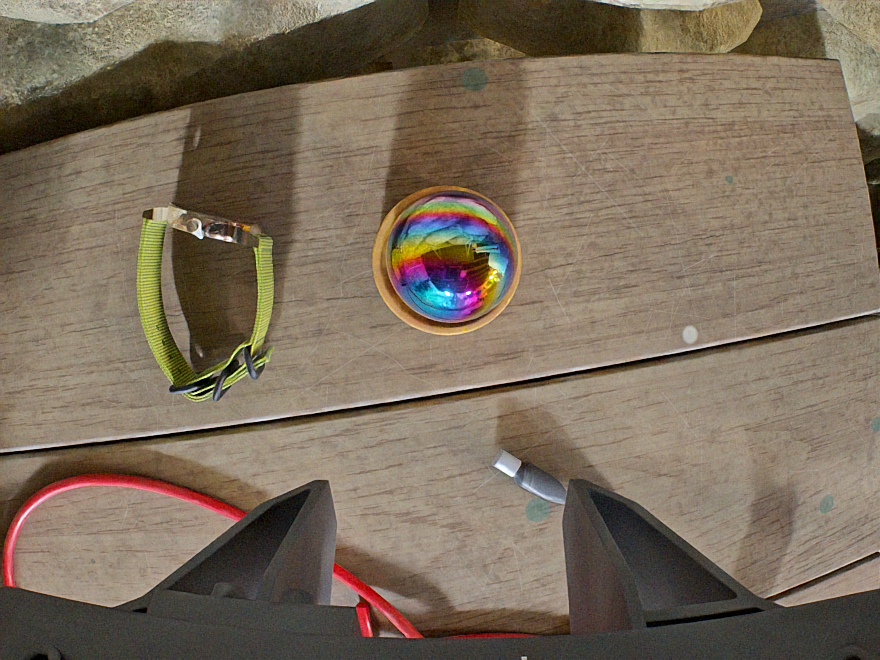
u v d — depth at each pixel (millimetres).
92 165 239
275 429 251
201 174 244
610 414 263
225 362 233
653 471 266
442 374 256
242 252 247
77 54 242
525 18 296
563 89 256
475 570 261
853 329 274
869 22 327
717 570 88
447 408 257
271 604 55
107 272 242
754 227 266
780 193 267
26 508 236
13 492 241
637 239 261
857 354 275
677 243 263
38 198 237
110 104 262
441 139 252
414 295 201
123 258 242
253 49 261
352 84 248
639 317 263
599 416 263
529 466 251
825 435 275
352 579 251
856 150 271
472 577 261
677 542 94
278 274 249
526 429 260
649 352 264
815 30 374
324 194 249
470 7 336
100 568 246
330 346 252
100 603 246
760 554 274
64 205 239
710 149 263
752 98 264
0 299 237
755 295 268
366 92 249
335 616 54
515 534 262
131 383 245
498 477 260
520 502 261
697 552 92
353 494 255
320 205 249
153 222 216
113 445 246
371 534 256
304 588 93
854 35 370
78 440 243
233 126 244
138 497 247
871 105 426
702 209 264
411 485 257
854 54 373
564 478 263
